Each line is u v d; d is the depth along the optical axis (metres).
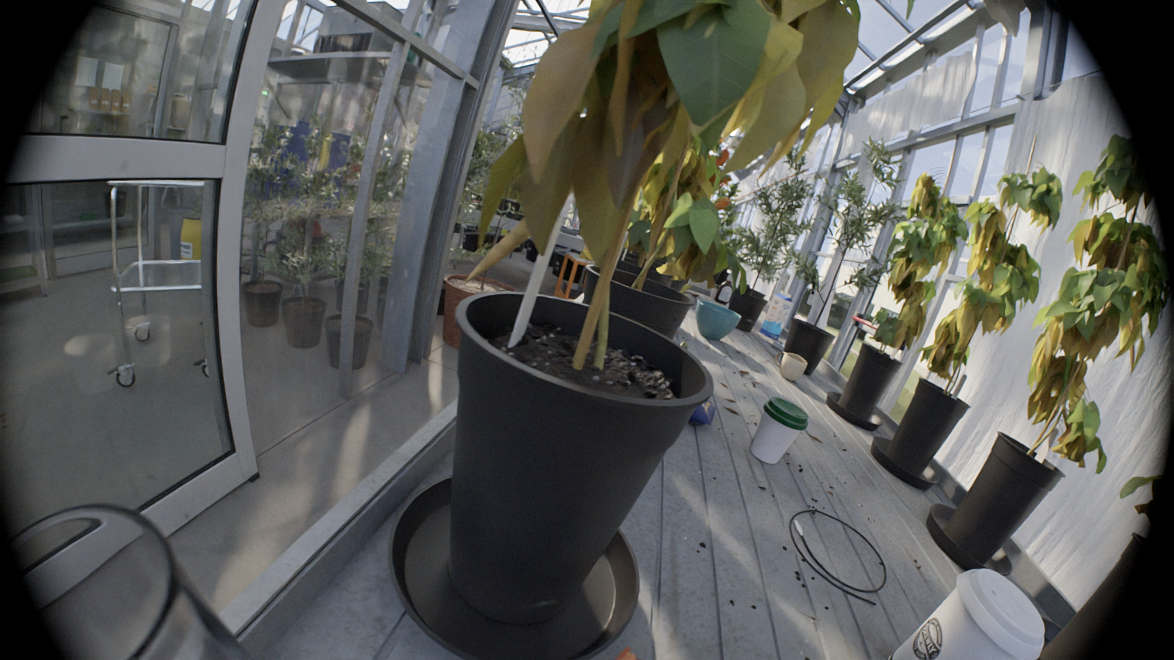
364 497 0.285
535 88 0.131
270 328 1.952
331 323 1.827
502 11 1.461
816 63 0.129
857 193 1.133
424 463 0.377
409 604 0.232
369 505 0.285
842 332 3.054
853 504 0.574
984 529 0.430
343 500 0.273
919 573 0.411
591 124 0.138
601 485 0.194
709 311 1.385
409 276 1.820
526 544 0.213
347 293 1.398
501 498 0.203
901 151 2.487
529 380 0.167
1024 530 0.791
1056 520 0.689
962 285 0.622
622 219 0.205
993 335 1.194
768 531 0.457
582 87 0.120
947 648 0.167
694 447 0.634
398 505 0.340
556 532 0.207
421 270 1.973
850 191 1.148
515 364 0.165
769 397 1.000
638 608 0.309
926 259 0.839
